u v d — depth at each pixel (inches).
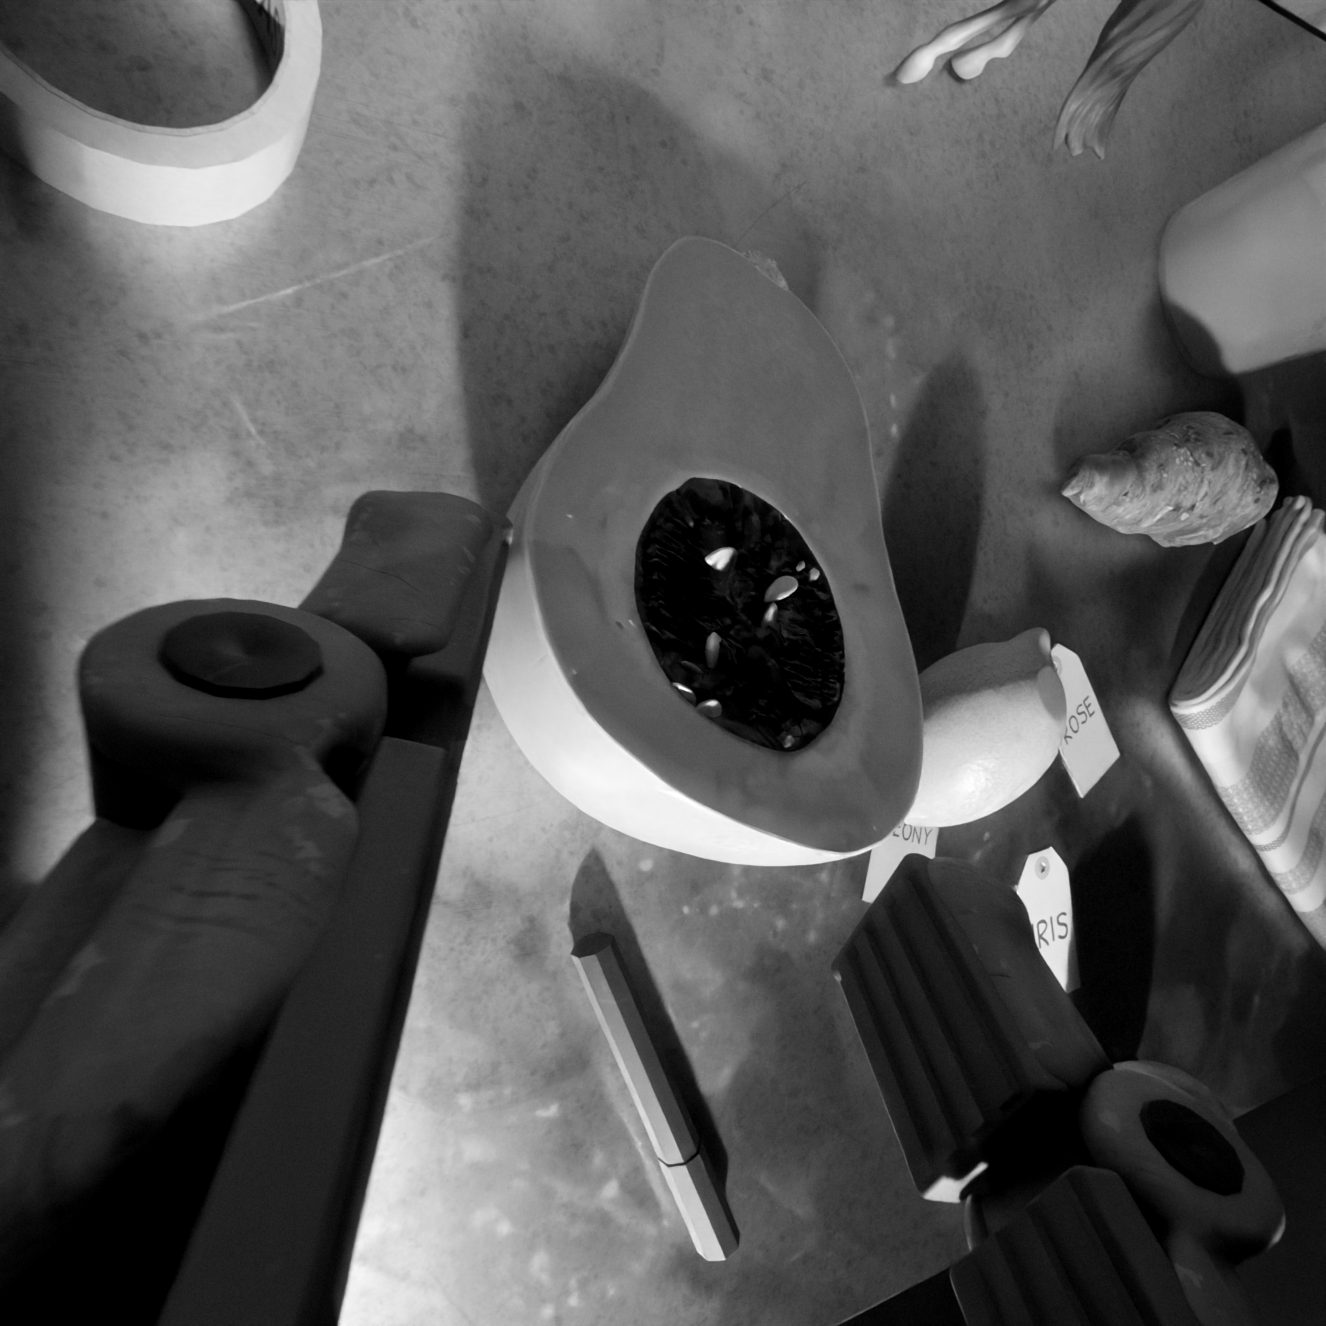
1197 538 15.96
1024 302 15.21
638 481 8.39
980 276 14.68
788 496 9.73
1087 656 15.97
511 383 10.67
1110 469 14.63
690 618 8.43
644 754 7.15
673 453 8.86
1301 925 19.53
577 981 11.03
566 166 11.04
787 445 10.11
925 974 3.34
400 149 10.04
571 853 11.00
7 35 8.27
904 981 3.43
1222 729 16.80
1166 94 17.30
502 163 10.63
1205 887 17.73
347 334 9.74
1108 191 16.38
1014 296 15.09
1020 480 15.13
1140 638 16.75
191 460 8.99
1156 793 16.96
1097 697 16.10
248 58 9.28
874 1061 3.52
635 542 8.05
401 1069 9.96
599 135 11.27
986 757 11.38
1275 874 18.52
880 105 13.62
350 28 9.78
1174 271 17.38
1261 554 17.86
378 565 2.18
